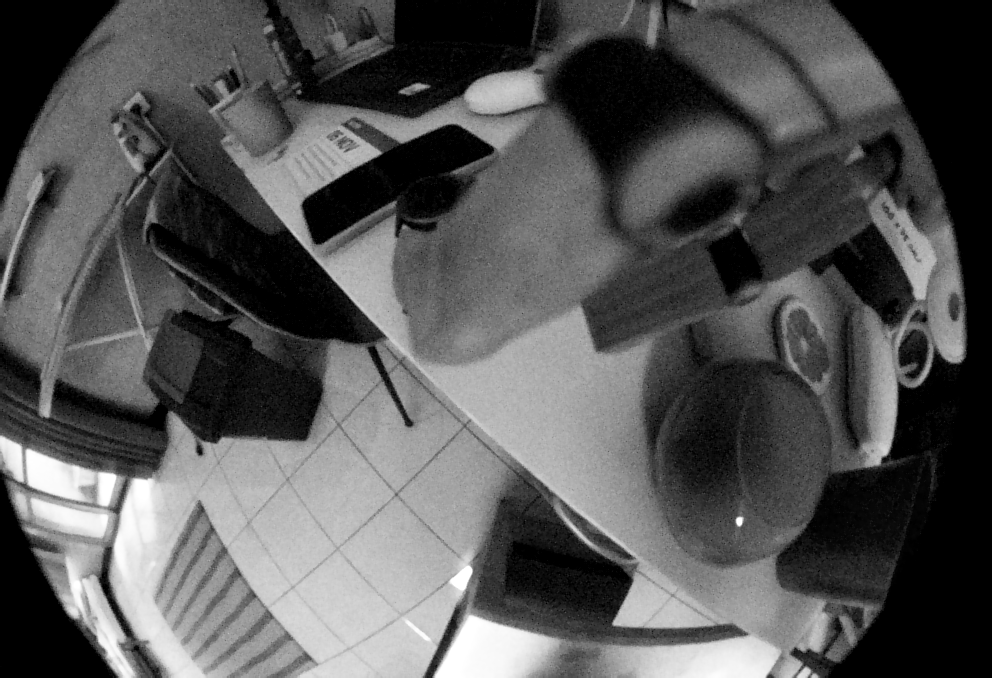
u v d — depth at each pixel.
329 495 0.820
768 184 0.180
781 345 0.120
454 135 0.211
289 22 0.258
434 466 0.830
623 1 0.222
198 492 0.843
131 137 0.273
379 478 0.830
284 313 0.415
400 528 0.765
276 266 0.532
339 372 0.980
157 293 0.755
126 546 0.679
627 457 0.122
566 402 0.136
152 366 0.501
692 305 0.053
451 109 0.255
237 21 0.351
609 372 0.139
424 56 0.325
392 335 0.160
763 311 0.137
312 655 0.561
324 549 0.747
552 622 0.172
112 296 0.560
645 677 0.109
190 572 0.674
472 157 0.194
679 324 0.057
